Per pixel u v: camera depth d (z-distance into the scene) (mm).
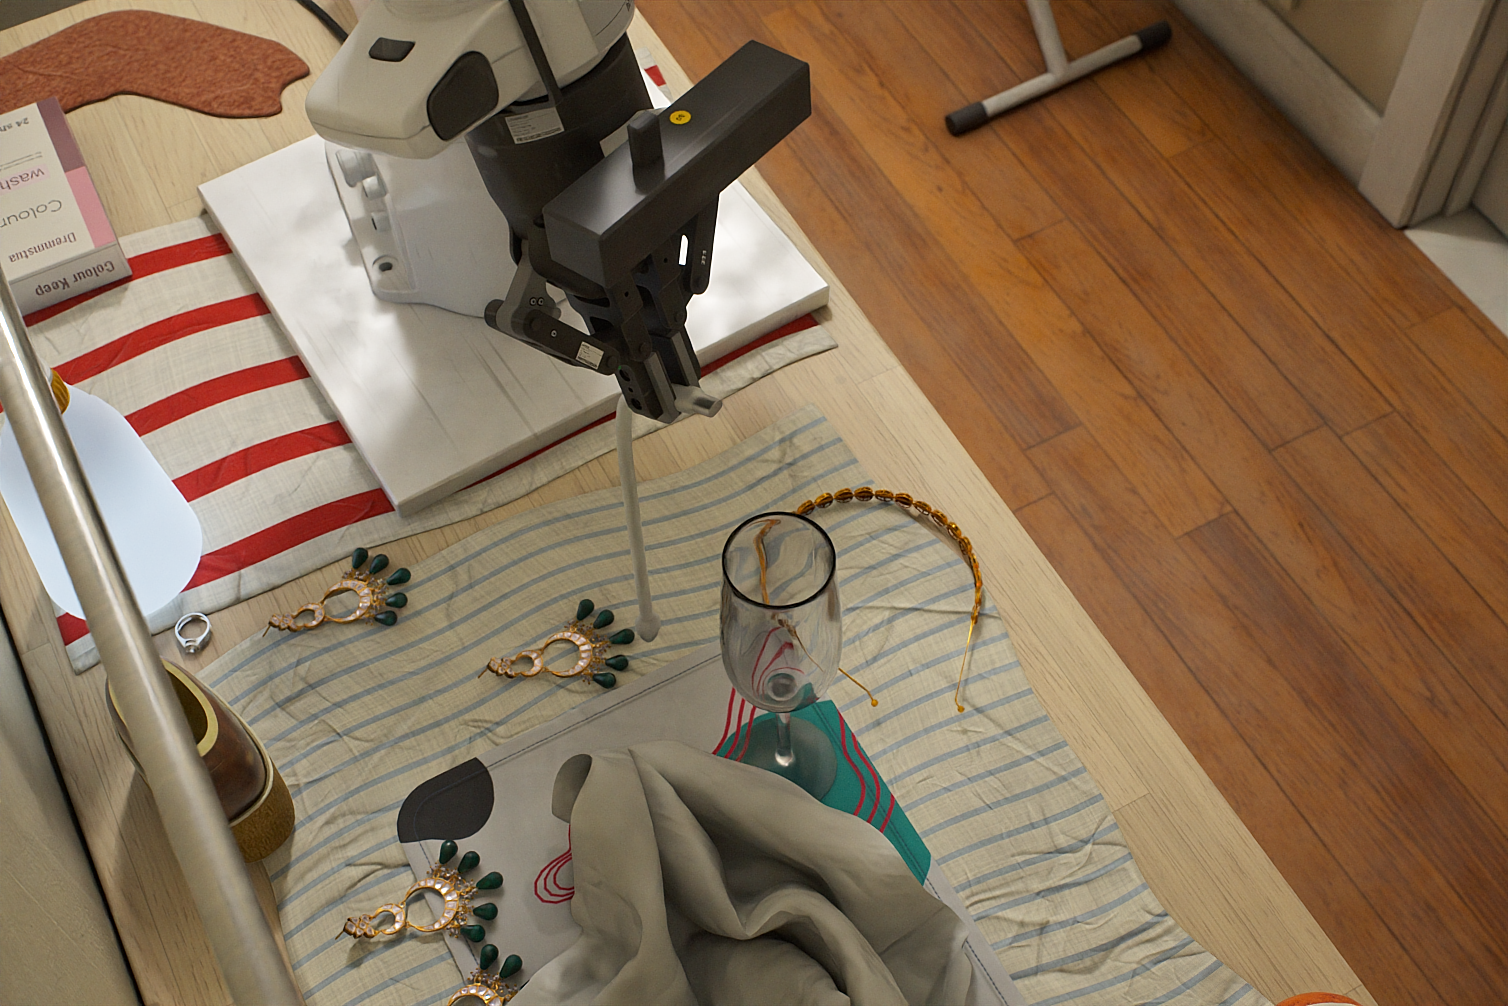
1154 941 962
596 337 790
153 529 1048
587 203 672
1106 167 2417
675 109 704
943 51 2545
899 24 2577
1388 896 1858
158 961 973
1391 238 2336
